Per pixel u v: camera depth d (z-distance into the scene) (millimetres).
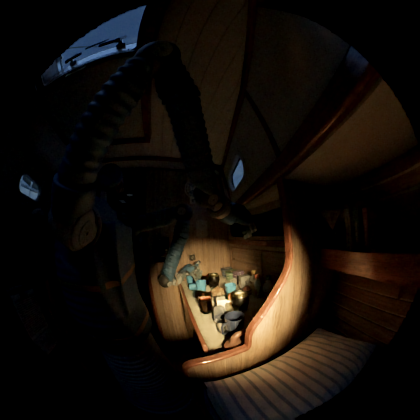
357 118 86
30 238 280
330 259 351
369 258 173
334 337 188
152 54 108
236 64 290
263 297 678
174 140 837
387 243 174
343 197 448
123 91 137
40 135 230
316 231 415
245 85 368
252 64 251
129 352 295
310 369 109
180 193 1261
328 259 362
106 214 429
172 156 1045
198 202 406
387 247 172
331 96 96
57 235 173
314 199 437
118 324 278
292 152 279
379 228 226
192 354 890
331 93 91
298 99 191
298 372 120
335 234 381
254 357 266
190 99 215
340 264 295
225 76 360
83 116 124
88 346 421
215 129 728
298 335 335
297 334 333
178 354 874
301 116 213
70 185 168
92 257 292
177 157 1067
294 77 155
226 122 658
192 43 194
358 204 303
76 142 137
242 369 245
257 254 913
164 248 1126
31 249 272
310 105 169
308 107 177
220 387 153
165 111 567
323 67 69
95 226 296
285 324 318
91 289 255
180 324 1052
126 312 332
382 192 202
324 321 399
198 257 1224
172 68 152
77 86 157
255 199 682
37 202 490
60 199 152
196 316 566
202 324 494
